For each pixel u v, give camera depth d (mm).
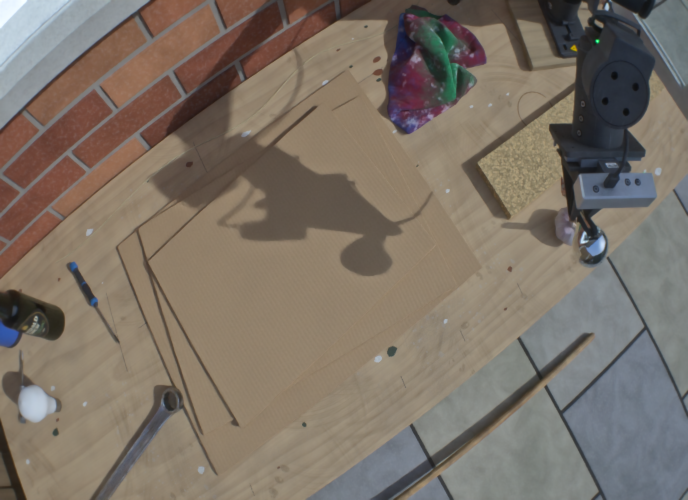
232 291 733
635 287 1528
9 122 584
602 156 446
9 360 758
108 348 748
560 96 794
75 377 740
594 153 446
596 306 1527
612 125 371
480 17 849
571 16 782
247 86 850
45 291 785
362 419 690
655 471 1355
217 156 818
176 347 725
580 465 1400
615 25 380
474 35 831
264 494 673
